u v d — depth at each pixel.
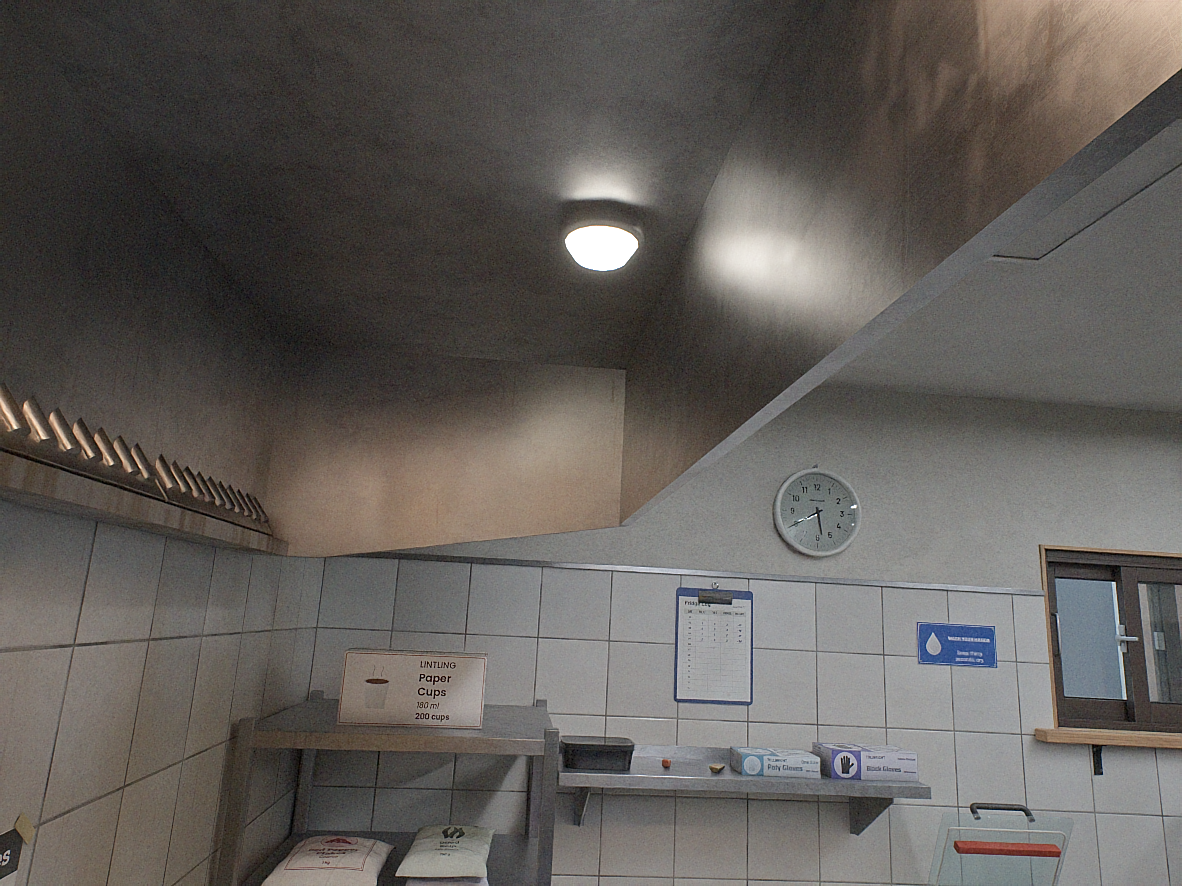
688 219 1.038
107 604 1.025
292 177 0.987
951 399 2.455
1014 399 2.467
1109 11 0.298
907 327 1.930
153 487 1.018
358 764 2.066
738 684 2.200
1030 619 2.330
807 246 0.605
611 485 1.623
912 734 2.227
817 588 2.285
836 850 2.143
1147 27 0.279
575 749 1.910
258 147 0.926
